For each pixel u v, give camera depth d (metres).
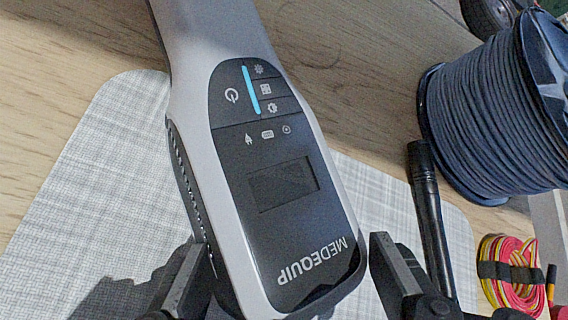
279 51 0.216
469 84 0.241
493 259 0.243
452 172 0.263
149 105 0.159
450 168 0.262
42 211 0.125
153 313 0.089
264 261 0.106
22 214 0.123
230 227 0.105
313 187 0.127
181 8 0.118
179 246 0.146
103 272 0.129
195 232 0.134
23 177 0.127
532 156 0.214
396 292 0.096
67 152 0.135
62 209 0.128
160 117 0.160
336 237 0.123
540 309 0.247
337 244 0.122
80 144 0.139
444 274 0.208
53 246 0.123
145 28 0.172
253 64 0.125
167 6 0.121
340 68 0.242
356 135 0.228
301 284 0.110
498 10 2.443
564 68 0.244
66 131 0.139
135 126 0.152
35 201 0.125
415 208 0.234
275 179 0.120
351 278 0.121
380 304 0.192
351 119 0.231
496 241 0.256
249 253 0.104
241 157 0.113
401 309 0.093
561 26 0.264
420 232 0.229
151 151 0.153
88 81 0.150
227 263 0.104
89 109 0.145
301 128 0.131
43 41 0.145
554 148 0.202
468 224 0.260
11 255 0.116
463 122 0.241
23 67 0.138
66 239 0.126
